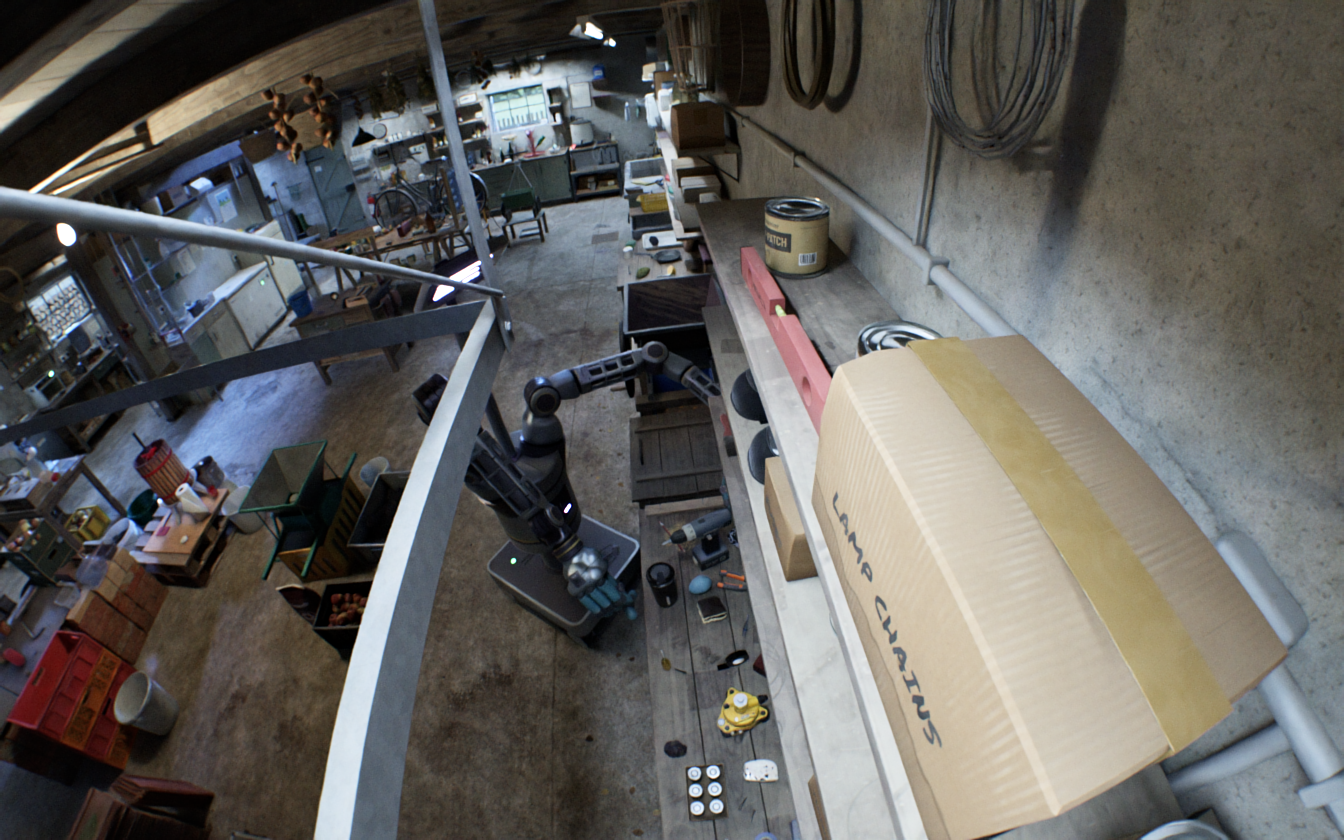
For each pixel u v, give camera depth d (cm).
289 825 142.9
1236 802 18.5
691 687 137.2
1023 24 33.6
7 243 180.2
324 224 765.1
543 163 731.0
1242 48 15.8
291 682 200.1
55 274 331.7
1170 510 23.2
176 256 397.9
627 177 553.6
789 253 81.4
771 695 89.4
